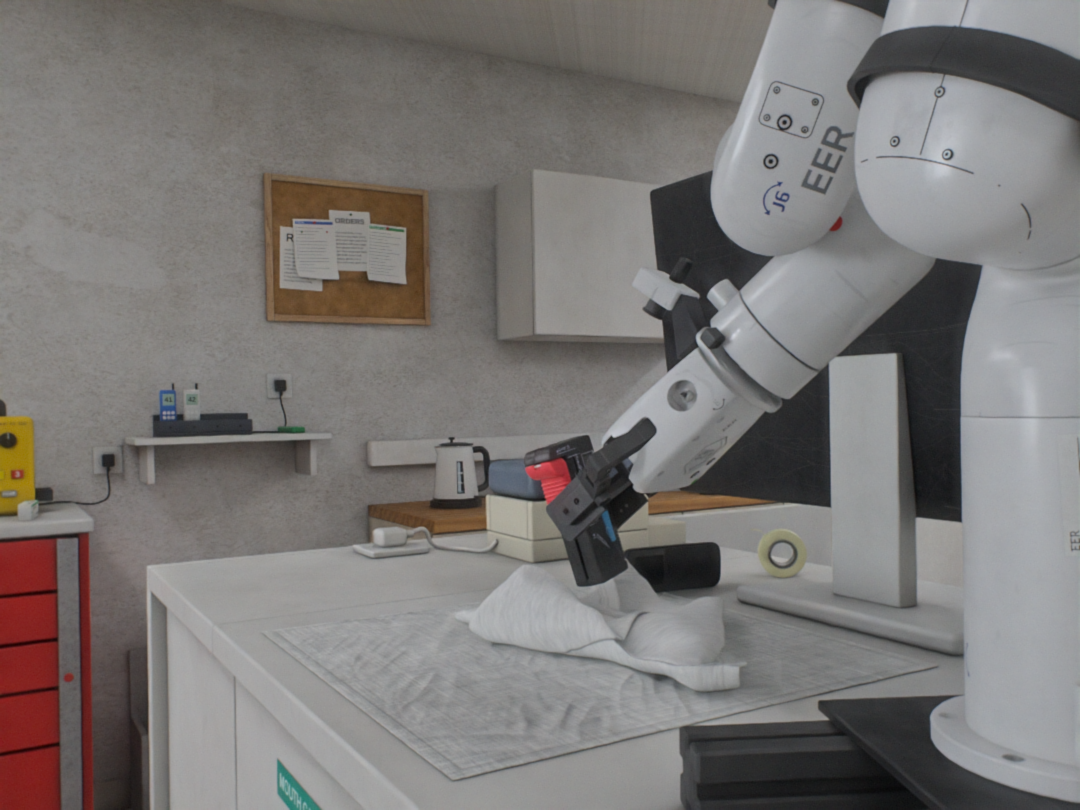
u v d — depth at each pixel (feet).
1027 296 1.426
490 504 4.416
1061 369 1.320
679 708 2.138
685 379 2.057
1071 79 1.090
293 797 2.518
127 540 9.976
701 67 12.733
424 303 11.616
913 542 2.889
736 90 13.709
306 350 10.934
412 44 11.604
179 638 3.927
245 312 10.589
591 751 1.899
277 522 10.763
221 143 10.465
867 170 1.296
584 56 12.250
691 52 12.177
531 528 4.094
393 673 2.453
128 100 9.992
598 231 11.749
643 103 13.360
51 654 7.811
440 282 11.784
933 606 2.884
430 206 11.719
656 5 10.711
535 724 2.048
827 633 2.814
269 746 2.727
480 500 10.901
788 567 3.691
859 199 1.900
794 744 1.554
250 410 10.614
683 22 11.206
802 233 1.749
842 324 1.958
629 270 11.985
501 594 2.763
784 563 3.723
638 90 13.316
